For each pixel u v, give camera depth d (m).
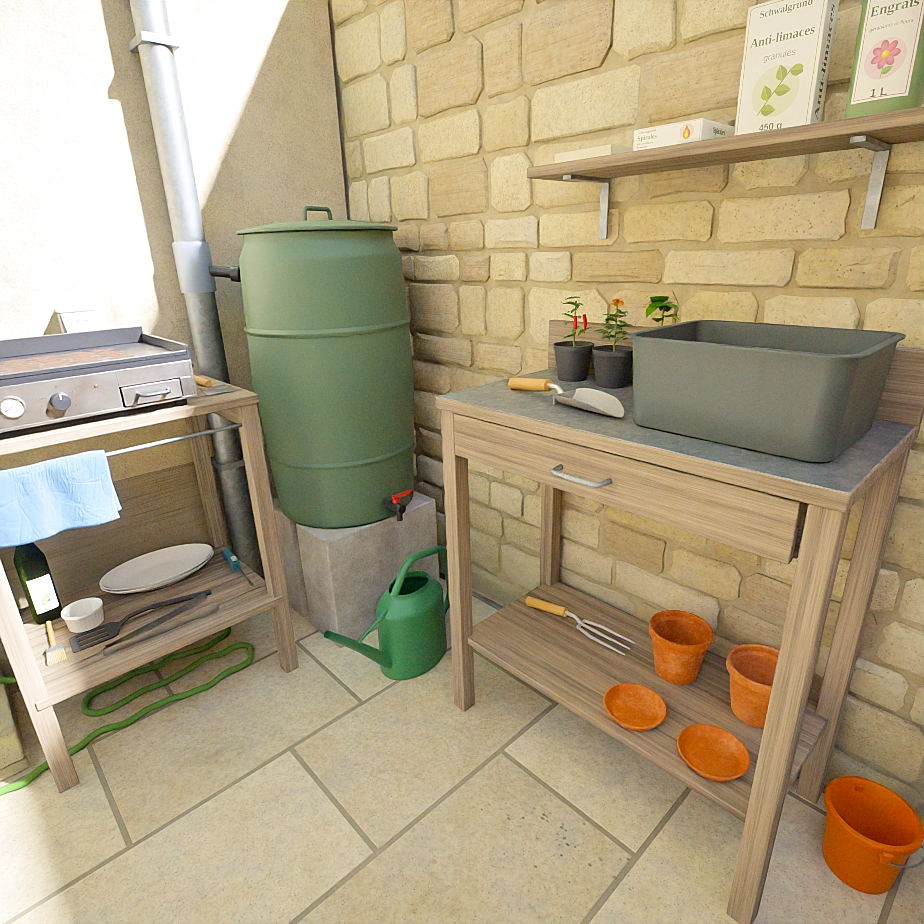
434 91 1.510
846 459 0.787
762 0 0.957
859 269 0.944
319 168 1.826
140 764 1.340
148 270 1.565
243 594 1.554
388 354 1.550
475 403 1.135
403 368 1.616
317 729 1.427
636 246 1.234
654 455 0.859
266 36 1.629
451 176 1.548
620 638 1.379
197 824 1.193
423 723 1.435
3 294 1.367
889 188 0.896
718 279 1.114
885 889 1.017
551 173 1.124
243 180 1.678
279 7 1.634
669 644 1.181
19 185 1.340
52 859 1.129
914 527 0.986
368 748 1.367
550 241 1.368
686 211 1.126
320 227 1.376
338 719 1.456
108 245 1.489
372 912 1.023
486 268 1.549
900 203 0.886
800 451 0.780
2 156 1.308
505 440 1.088
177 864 1.114
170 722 1.460
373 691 1.545
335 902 1.041
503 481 1.734
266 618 1.871
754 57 0.871
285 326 1.447
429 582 1.606
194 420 1.675
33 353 1.317
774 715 0.836
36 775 1.307
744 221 1.054
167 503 1.744
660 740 1.091
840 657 1.077
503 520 1.780
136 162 1.488
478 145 1.458
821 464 0.772
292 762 1.335
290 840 1.155
